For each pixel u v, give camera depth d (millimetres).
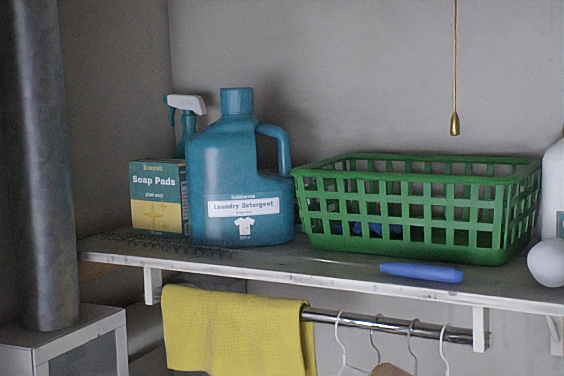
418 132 1688
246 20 1839
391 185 1674
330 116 1776
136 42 1841
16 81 1445
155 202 1689
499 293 1251
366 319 1364
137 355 1714
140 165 1697
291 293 1885
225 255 1533
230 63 1874
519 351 1656
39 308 1502
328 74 1764
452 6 1620
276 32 1808
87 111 1717
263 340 1451
